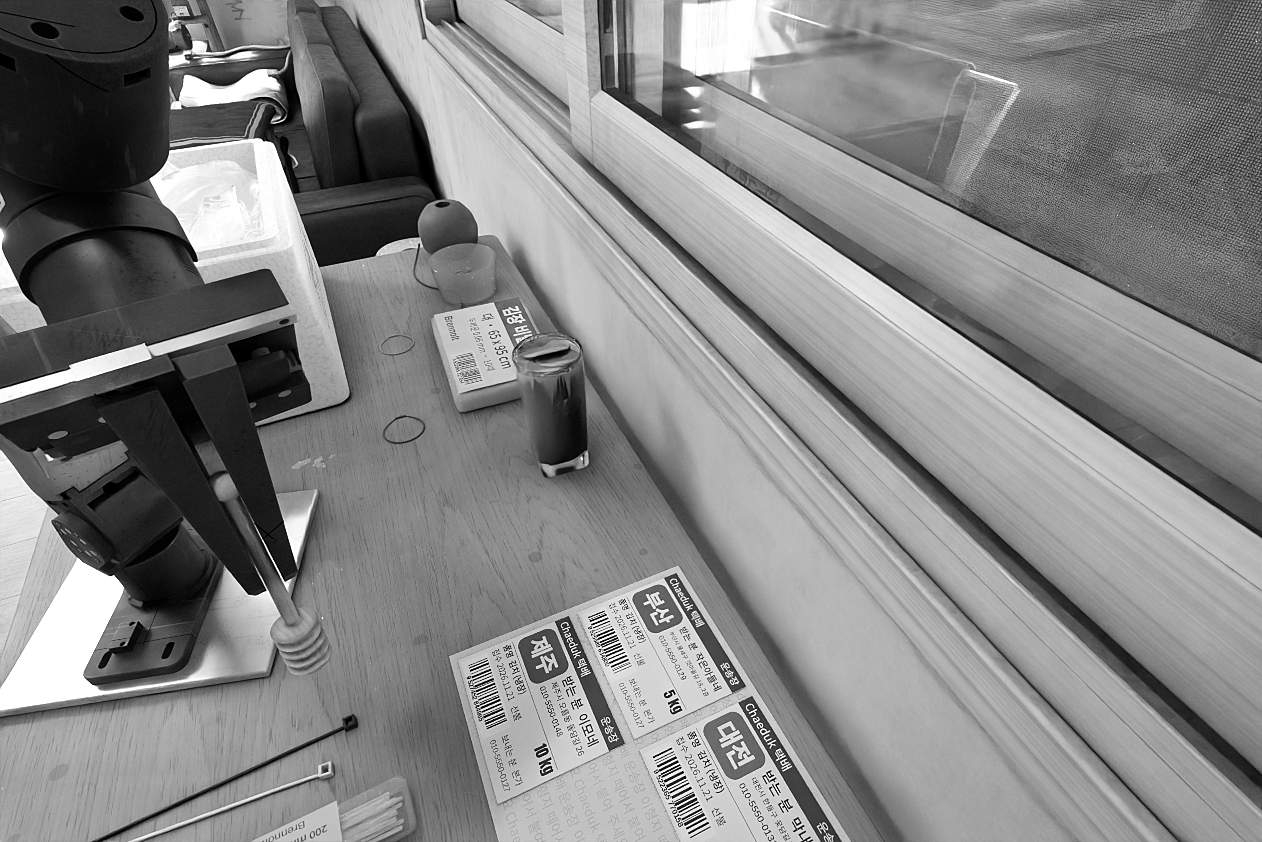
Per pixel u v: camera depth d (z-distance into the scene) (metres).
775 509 0.521
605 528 0.674
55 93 0.215
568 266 0.879
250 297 0.265
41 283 0.254
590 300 0.829
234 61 2.894
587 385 0.852
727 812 0.474
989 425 0.324
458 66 1.180
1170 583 0.263
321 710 0.538
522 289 1.038
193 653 0.567
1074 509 0.293
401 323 0.970
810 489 0.441
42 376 0.230
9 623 1.462
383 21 2.035
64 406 0.226
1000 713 0.332
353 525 0.683
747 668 0.558
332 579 0.634
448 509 0.697
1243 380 0.317
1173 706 0.286
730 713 0.528
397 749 0.514
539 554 0.651
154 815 0.481
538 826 0.471
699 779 0.491
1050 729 0.306
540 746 0.511
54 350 0.234
